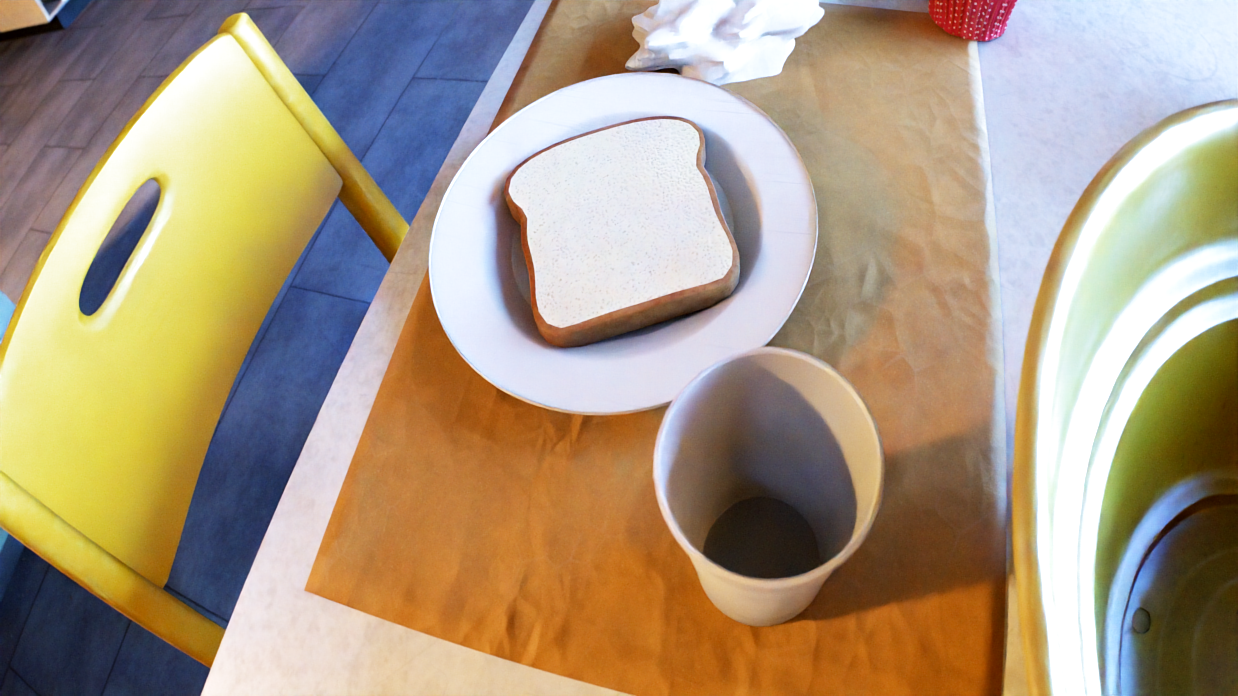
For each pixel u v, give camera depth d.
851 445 0.230
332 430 0.341
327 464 0.332
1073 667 0.169
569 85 0.443
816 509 0.274
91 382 0.437
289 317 1.395
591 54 0.456
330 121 1.700
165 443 0.499
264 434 1.262
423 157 1.570
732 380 0.238
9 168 1.967
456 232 0.369
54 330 0.409
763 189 0.357
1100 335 0.210
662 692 0.263
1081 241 0.179
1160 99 0.381
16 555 1.186
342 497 0.322
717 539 0.288
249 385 1.324
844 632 0.264
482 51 1.742
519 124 0.403
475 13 1.838
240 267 0.573
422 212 0.406
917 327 0.325
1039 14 0.431
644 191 0.358
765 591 0.207
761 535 0.286
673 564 0.288
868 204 0.365
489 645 0.280
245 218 0.571
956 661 0.251
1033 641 0.133
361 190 0.674
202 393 0.540
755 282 0.330
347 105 1.721
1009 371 0.308
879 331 0.327
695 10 0.400
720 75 0.409
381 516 0.315
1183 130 0.196
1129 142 0.196
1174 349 0.221
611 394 0.309
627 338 0.335
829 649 0.262
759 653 0.265
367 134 1.647
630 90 0.406
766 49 0.419
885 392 0.311
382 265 1.425
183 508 0.509
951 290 0.333
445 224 0.372
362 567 0.303
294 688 0.279
